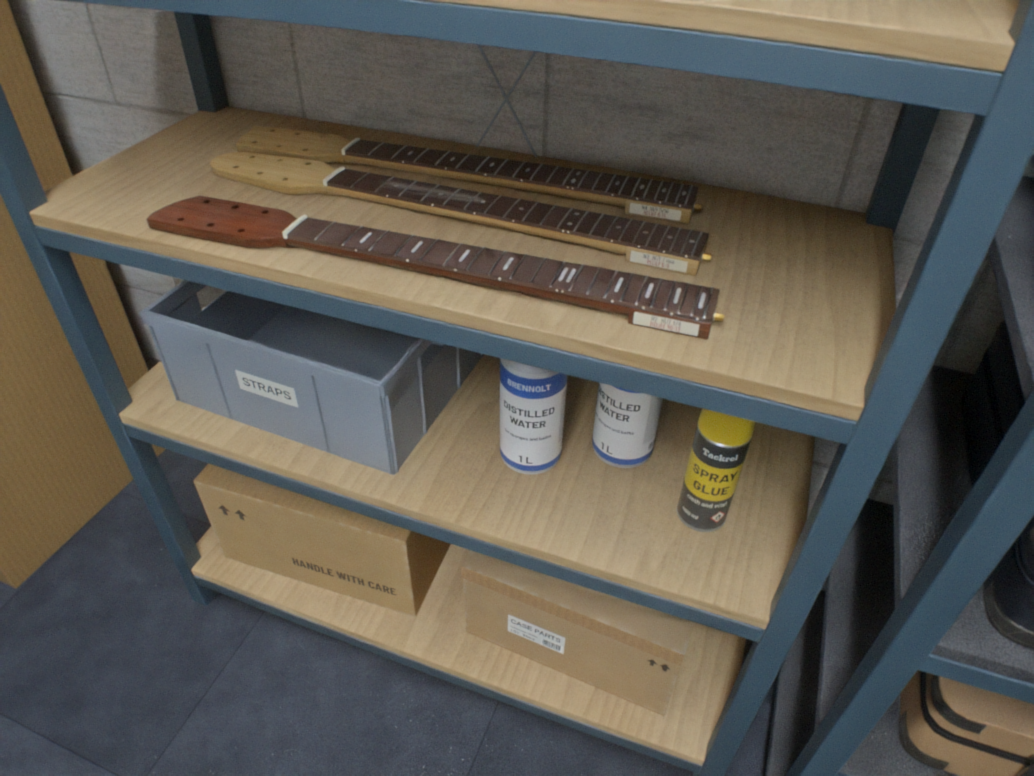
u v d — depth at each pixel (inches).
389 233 31.37
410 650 48.99
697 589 34.61
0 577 57.01
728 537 36.98
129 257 33.70
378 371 46.36
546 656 47.43
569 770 47.59
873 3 19.50
